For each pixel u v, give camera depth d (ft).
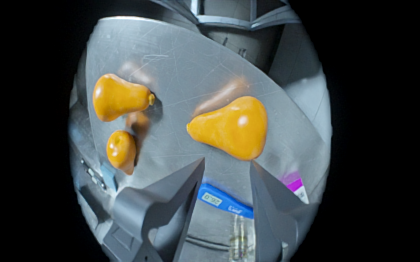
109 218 1.261
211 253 1.560
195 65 0.529
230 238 1.308
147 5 2.520
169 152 0.787
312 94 1.079
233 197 0.891
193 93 0.590
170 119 0.676
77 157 1.438
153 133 0.742
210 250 1.592
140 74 0.583
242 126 0.406
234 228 1.151
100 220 1.171
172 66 0.545
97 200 1.301
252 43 2.678
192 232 1.353
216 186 0.858
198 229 1.274
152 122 0.706
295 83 1.524
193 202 0.273
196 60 0.518
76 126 1.412
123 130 0.715
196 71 0.540
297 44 1.467
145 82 0.600
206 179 0.840
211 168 0.786
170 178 0.233
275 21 1.063
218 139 0.492
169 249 0.196
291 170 0.691
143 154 0.848
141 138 0.781
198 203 0.999
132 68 0.572
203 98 0.593
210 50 0.488
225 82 0.540
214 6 2.423
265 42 2.570
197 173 0.290
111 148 0.615
